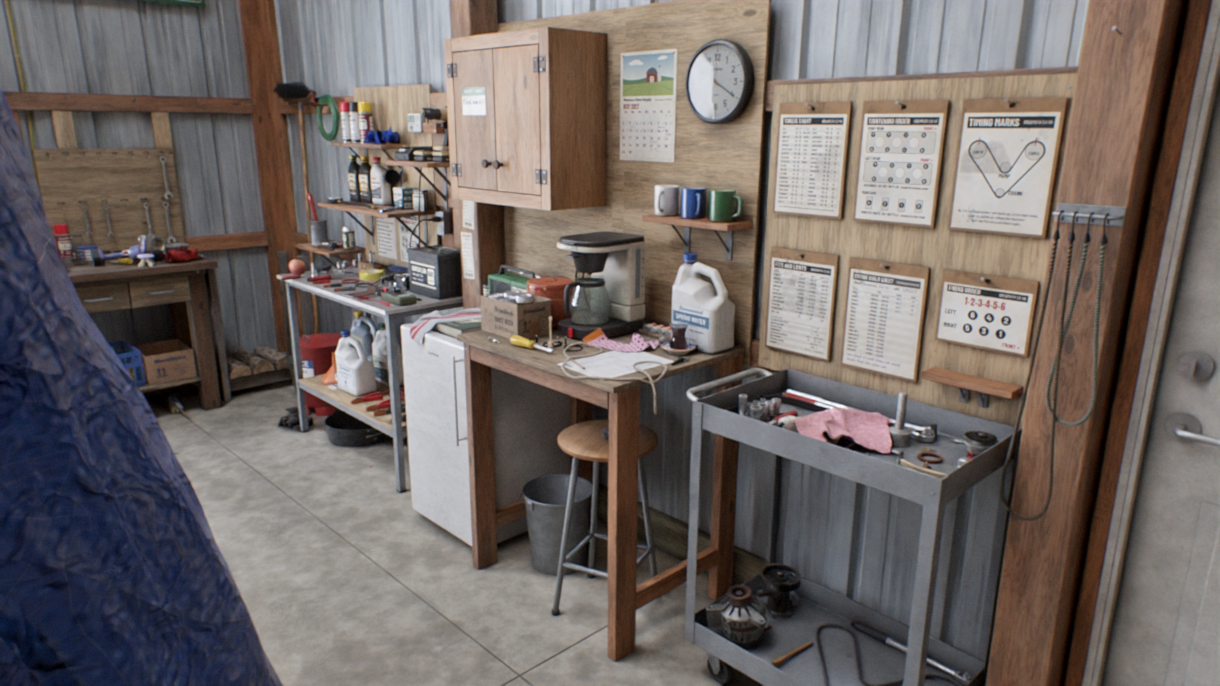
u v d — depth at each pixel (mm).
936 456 2055
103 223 4566
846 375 2410
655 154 2803
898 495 1841
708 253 2712
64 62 4355
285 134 5024
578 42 2787
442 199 3816
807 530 2685
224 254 5088
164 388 4966
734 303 2671
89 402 154
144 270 4254
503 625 2704
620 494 2382
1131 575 1959
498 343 2706
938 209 2124
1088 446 1859
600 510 3399
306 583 2948
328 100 4367
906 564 2442
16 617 133
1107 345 1804
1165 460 1863
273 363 5034
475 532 3000
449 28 3624
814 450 1984
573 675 2463
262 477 3817
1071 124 1760
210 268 4474
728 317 2590
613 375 2367
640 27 2752
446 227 3805
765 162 2546
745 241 2593
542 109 2781
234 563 3081
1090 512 1984
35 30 4248
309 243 4706
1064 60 1906
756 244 2574
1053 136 1892
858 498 2532
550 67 2727
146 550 163
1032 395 1918
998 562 2162
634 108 2835
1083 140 1749
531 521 2971
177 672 161
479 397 2878
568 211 3187
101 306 4205
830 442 2047
